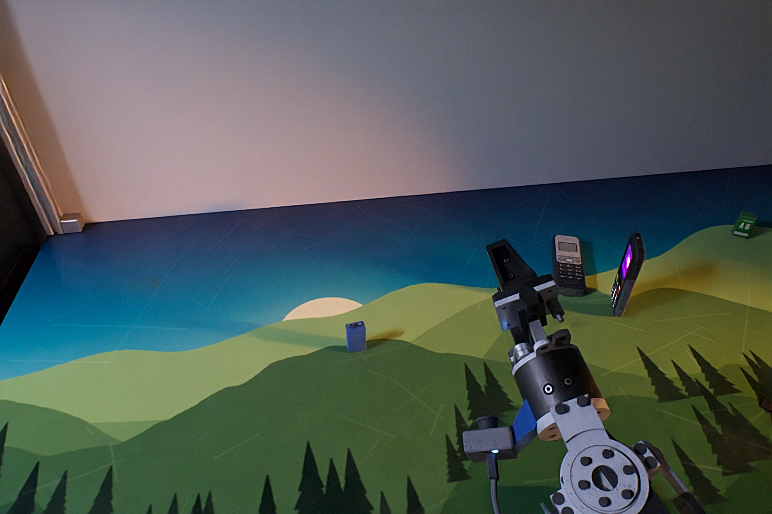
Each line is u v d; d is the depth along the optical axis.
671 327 0.850
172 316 0.863
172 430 0.704
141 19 0.855
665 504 0.632
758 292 0.913
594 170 1.178
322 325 0.849
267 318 0.861
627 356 0.804
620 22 0.985
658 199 1.133
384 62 0.959
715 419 0.721
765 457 0.679
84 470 0.661
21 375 0.771
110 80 0.903
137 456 0.675
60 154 0.965
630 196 1.141
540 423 0.406
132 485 0.646
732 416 0.725
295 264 0.964
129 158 0.990
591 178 1.190
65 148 0.960
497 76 1.009
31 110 0.911
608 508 0.348
